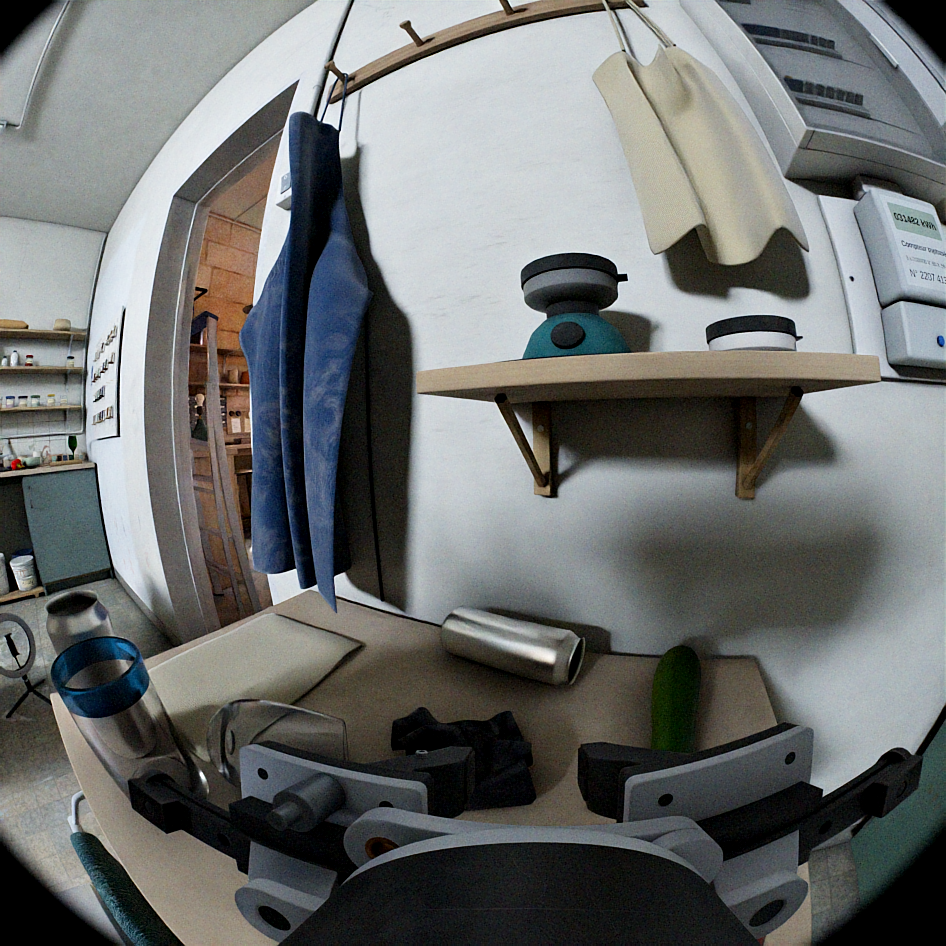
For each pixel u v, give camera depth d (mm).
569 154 389
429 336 499
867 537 266
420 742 230
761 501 334
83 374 1858
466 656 395
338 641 435
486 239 452
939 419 202
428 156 478
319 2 626
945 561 190
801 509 311
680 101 289
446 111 457
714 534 361
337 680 362
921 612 206
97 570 1606
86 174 1068
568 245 407
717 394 306
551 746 258
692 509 372
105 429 1371
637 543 401
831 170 211
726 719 238
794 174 253
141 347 1066
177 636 1148
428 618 536
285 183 578
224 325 3173
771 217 216
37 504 1240
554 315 317
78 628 152
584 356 224
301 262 465
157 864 68
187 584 1189
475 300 466
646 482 394
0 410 1105
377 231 527
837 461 287
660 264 363
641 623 401
